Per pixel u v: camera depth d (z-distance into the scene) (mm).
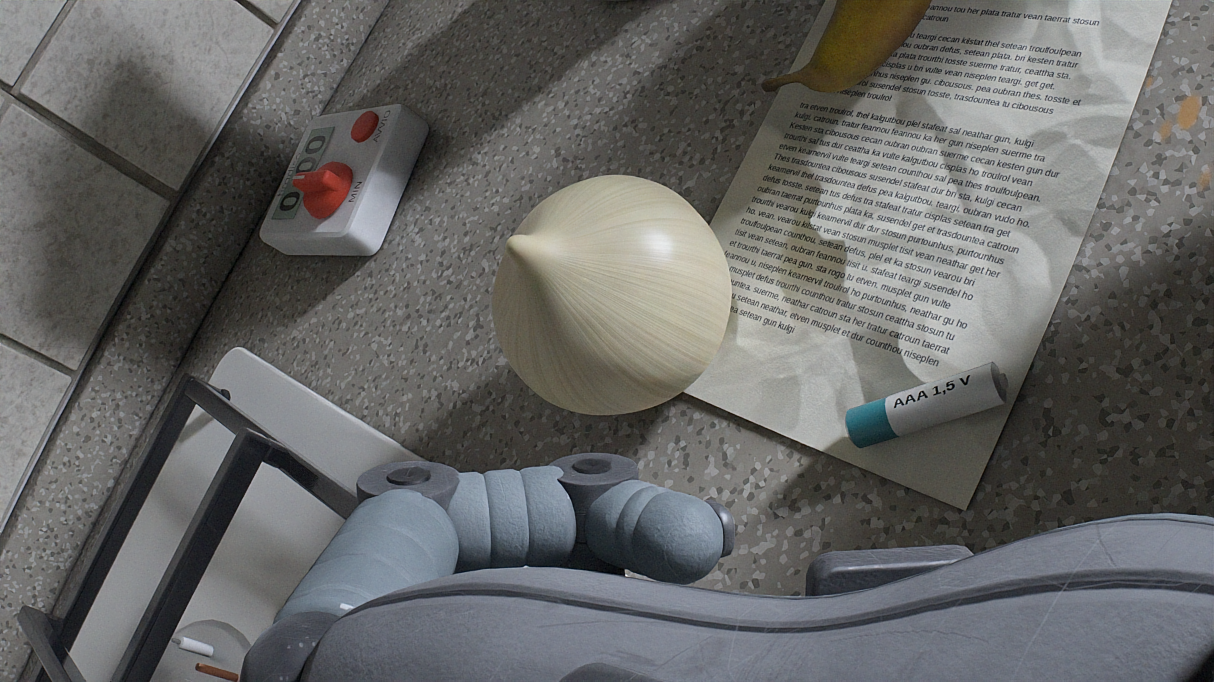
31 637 419
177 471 491
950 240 314
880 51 344
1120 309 272
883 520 283
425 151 506
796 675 71
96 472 521
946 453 281
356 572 111
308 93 579
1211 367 249
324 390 460
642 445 345
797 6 405
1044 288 288
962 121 332
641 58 445
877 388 304
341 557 115
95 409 518
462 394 407
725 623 79
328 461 427
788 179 363
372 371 447
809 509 298
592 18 480
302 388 463
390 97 551
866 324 317
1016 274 295
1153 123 292
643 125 423
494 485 141
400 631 88
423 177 496
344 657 90
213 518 386
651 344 309
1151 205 281
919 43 358
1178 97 291
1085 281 282
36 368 502
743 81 402
